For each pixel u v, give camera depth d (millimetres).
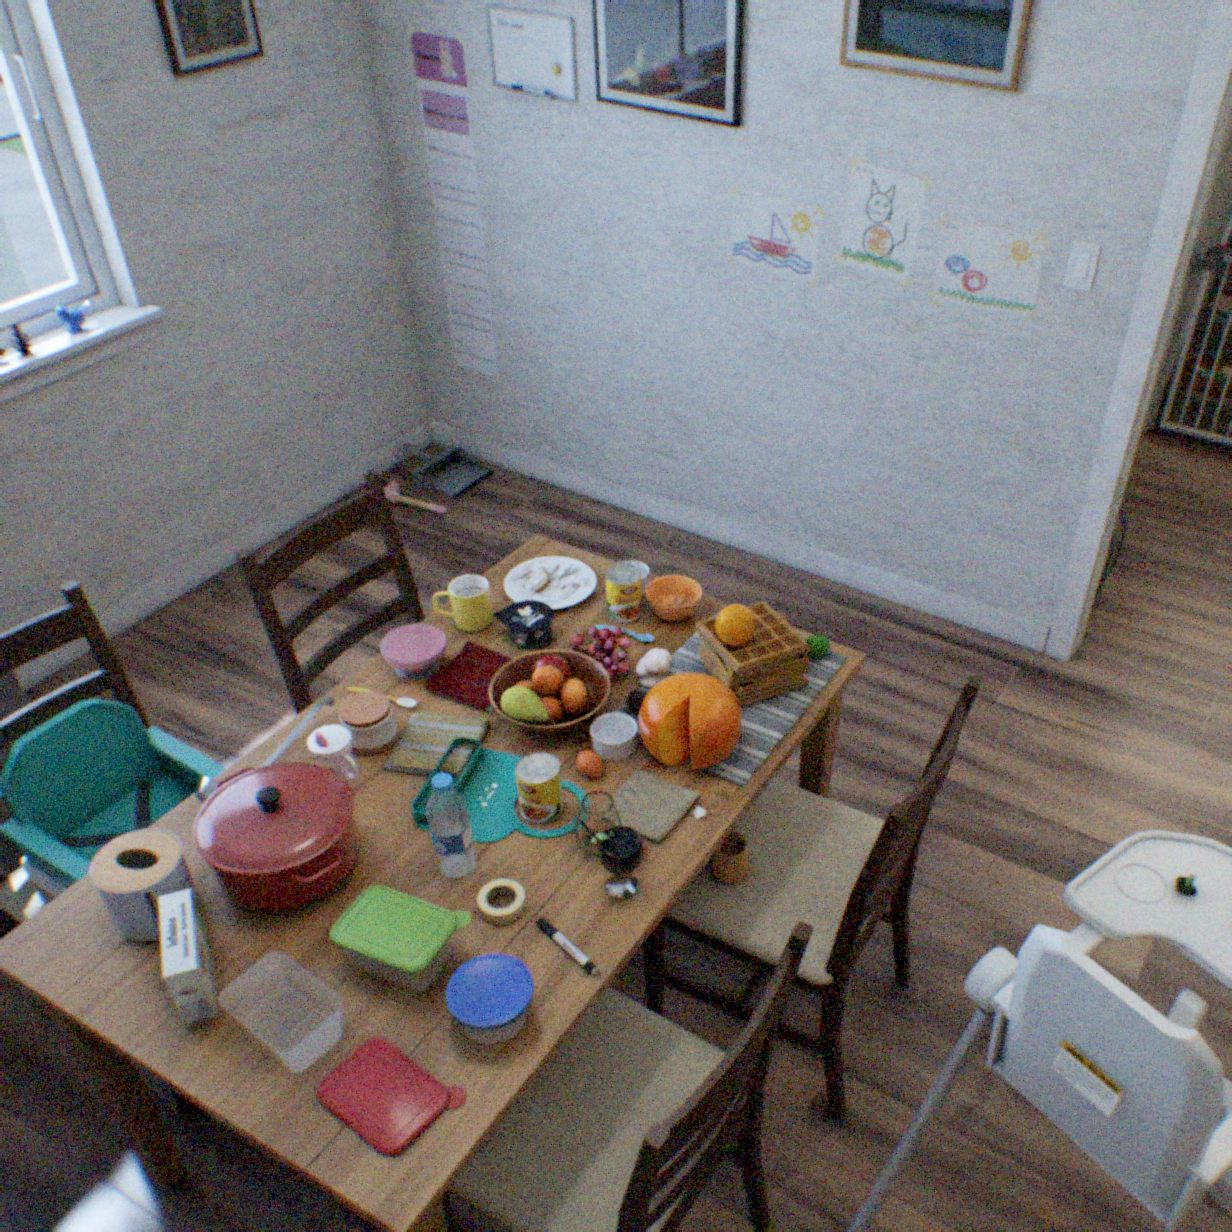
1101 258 2947
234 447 3804
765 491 3906
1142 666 3646
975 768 3282
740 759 2216
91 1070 2050
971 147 2958
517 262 3901
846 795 3190
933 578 3755
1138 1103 1628
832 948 2153
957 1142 2438
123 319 3292
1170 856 2041
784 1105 2492
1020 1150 2428
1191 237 2869
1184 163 2722
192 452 3671
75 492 3374
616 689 2367
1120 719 3455
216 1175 2353
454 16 3505
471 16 3476
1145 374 3038
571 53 3364
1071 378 3158
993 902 2921
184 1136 2414
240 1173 2357
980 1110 2494
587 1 3264
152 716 3370
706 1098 1543
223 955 1859
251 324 3697
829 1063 2373
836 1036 2311
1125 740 3386
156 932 1864
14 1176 2343
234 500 3879
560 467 4315
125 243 3245
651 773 2187
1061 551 3466
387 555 2723
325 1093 1673
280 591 3840
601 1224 1822
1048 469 3341
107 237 3239
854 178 3156
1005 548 3557
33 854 2152
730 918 2279
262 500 3982
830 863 2385
